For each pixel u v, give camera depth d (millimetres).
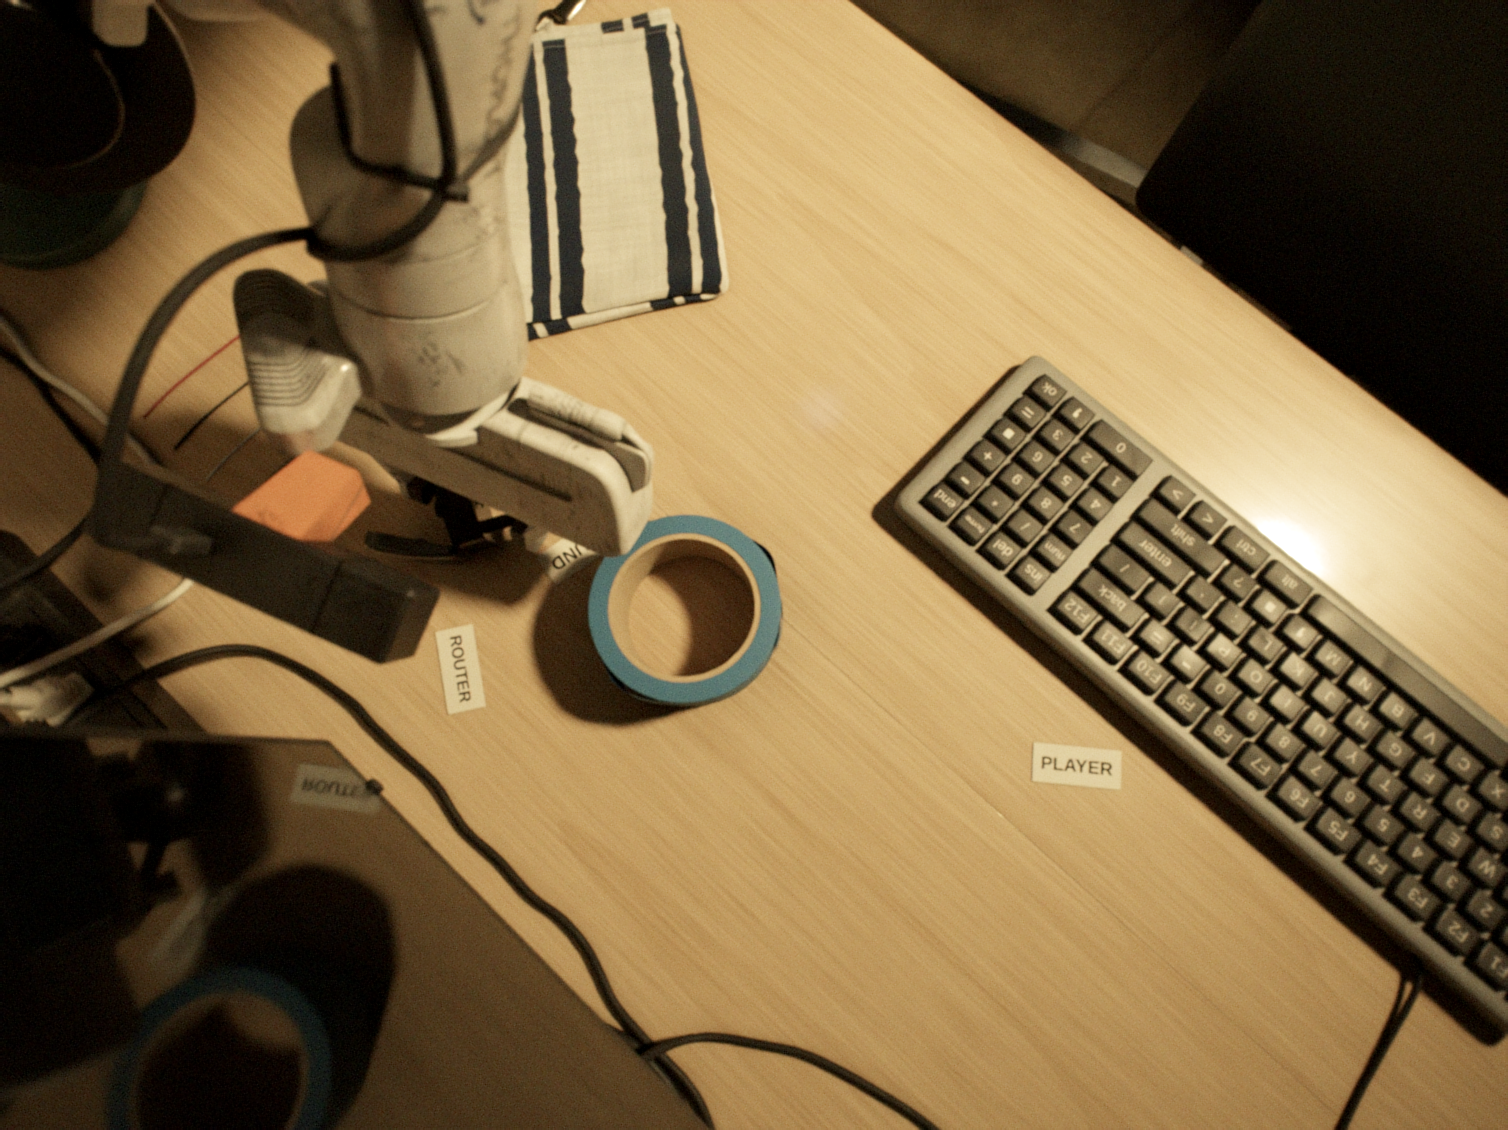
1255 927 472
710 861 481
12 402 537
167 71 390
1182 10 1443
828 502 520
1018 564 488
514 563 515
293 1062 200
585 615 508
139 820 231
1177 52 1428
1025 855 480
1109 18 1442
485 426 383
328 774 357
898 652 502
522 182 552
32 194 542
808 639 504
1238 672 476
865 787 488
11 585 480
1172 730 473
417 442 415
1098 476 502
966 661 501
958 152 565
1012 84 1419
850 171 563
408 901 316
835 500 520
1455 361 582
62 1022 161
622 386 536
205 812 259
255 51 585
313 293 355
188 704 500
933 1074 459
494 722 497
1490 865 455
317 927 255
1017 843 481
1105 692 491
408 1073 230
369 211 276
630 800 488
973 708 496
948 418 530
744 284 548
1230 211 618
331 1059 211
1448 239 522
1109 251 550
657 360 539
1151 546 491
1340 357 648
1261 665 483
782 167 564
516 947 359
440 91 229
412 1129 213
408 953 284
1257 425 527
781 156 566
